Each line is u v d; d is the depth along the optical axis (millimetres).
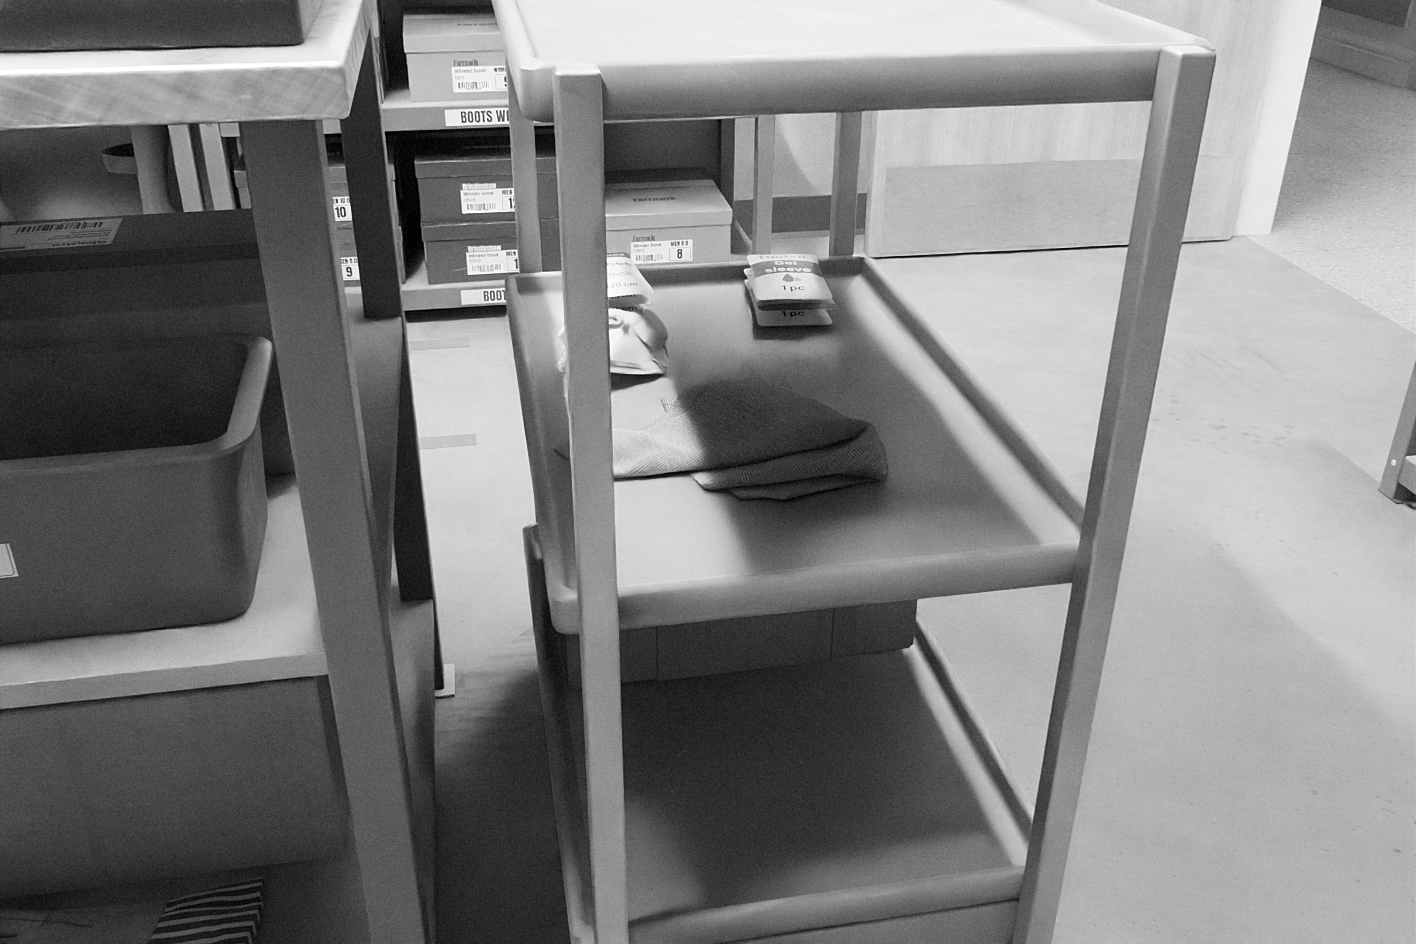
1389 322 2737
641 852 1133
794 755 1247
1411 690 1634
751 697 1324
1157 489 2088
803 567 950
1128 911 1312
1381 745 1541
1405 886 1345
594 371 772
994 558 927
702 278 1468
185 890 1142
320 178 710
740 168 3098
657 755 1245
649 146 3031
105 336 979
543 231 2648
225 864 1157
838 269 1494
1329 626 1756
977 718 1264
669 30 925
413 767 1285
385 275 1353
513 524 1973
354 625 846
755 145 2648
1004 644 1713
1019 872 1090
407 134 2914
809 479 1053
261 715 1091
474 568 1863
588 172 716
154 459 791
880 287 1435
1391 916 1309
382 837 933
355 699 873
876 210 2995
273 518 1004
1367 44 4985
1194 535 1963
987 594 1816
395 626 1496
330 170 2514
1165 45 774
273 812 1140
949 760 1243
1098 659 957
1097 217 3099
